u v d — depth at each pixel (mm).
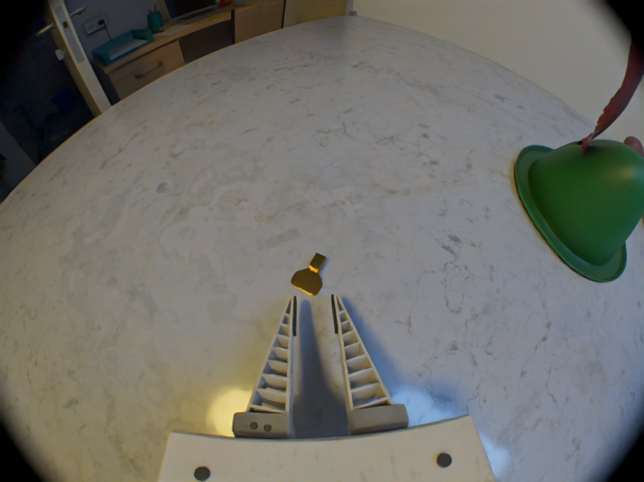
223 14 974
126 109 387
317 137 314
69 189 279
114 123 363
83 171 297
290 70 427
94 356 170
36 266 212
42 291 196
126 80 824
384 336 193
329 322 199
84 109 2049
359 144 308
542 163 264
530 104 427
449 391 169
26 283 198
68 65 718
